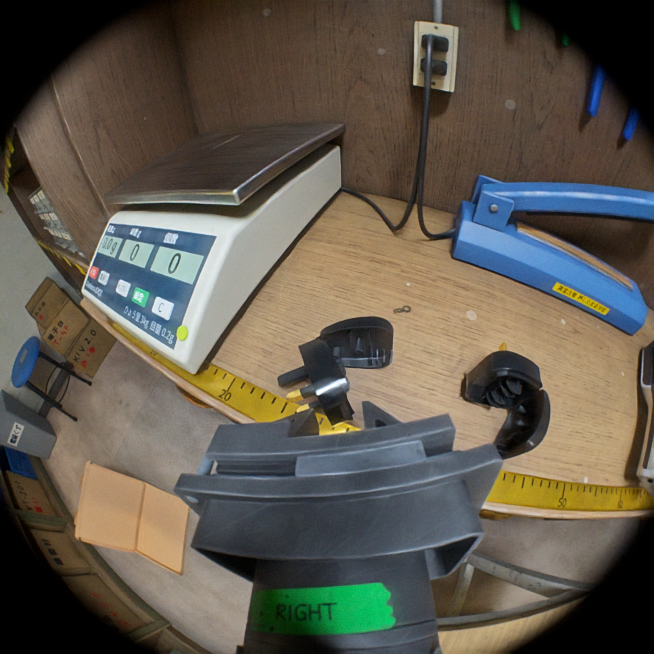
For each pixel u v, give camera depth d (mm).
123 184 244
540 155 200
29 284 729
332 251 289
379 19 146
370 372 203
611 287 185
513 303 235
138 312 198
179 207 227
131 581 480
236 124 332
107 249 236
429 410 182
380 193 359
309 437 82
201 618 442
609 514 90
